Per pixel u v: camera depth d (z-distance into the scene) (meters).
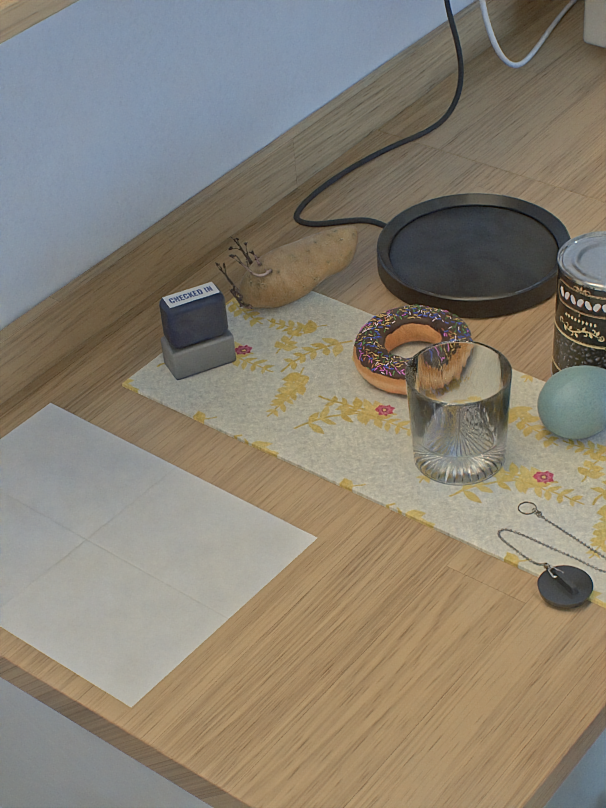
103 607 1.229
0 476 1.353
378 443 1.349
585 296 1.315
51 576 1.258
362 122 1.726
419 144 1.725
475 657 1.166
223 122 1.563
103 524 1.300
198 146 1.546
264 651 1.184
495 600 1.208
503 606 1.202
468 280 1.499
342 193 1.660
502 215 1.579
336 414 1.382
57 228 1.429
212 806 1.116
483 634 1.182
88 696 1.162
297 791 1.085
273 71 1.597
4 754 1.317
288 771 1.099
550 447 1.331
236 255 1.458
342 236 1.471
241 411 1.394
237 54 1.543
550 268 1.508
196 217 1.555
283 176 1.646
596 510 1.270
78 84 1.386
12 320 1.425
